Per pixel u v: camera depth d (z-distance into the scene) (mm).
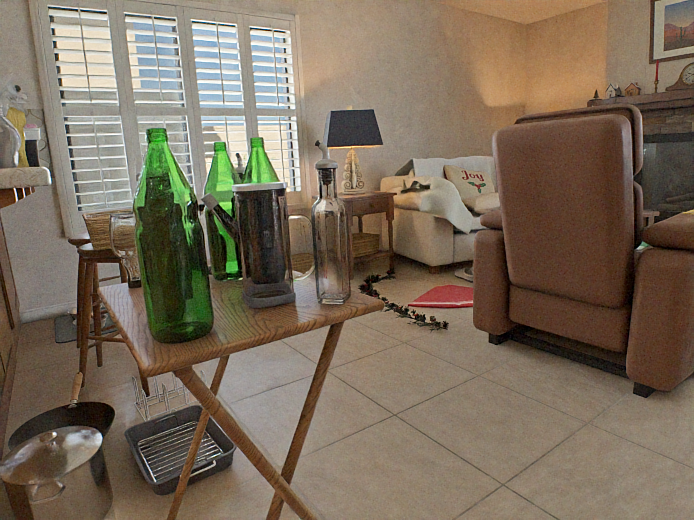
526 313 1910
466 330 2283
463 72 4655
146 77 2907
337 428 1491
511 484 1178
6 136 975
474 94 4798
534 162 1600
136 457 1277
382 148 4197
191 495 1203
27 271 2744
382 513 1108
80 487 1055
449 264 3738
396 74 4159
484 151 5028
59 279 2855
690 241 1368
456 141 4746
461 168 3927
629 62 3960
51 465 1027
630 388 1615
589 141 1409
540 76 5105
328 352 719
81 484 1057
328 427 1500
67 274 2877
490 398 1620
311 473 1273
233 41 3240
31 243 2735
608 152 1379
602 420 1433
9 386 1810
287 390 1768
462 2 4321
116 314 704
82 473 1059
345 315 662
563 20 4759
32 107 2627
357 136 3331
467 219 3319
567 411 1501
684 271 1356
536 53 5093
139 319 674
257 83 3375
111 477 1286
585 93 4711
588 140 1411
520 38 5106
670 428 1358
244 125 3392
